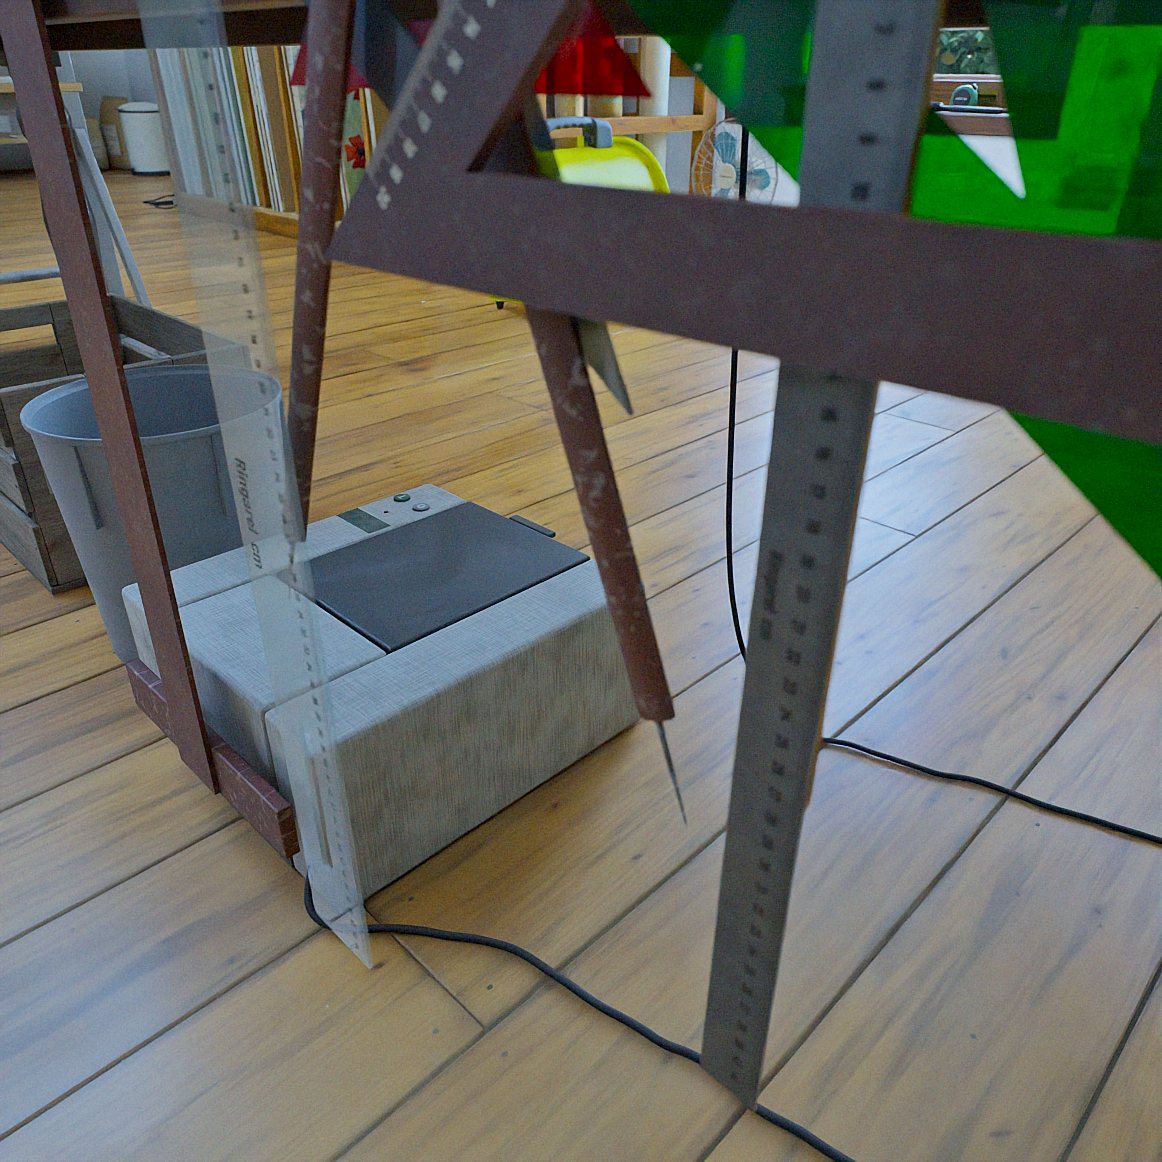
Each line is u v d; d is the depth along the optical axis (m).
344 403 1.756
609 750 0.861
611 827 0.773
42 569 1.096
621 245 0.218
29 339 2.152
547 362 0.280
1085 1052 0.598
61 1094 0.569
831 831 0.772
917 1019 0.618
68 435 0.954
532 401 1.775
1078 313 0.156
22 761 0.842
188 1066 0.585
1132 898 0.711
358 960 0.656
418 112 0.251
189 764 0.730
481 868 0.733
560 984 0.640
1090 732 0.891
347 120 3.053
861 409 0.215
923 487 1.417
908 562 1.199
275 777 0.685
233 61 3.380
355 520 0.930
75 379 1.041
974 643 1.029
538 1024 0.613
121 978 0.642
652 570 1.175
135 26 1.114
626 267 0.219
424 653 0.718
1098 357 0.156
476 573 0.833
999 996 0.634
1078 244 0.153
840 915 0.694
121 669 0.972
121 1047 0.596
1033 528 1.292
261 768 0.695
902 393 1.837
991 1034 0.609
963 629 1.067
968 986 0.641
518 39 0.219
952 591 1.132
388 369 1.959
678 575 1.164
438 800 0.718
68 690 0.938
